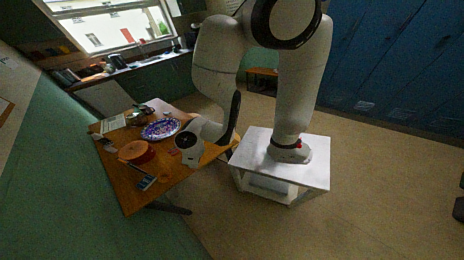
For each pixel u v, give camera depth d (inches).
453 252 32.98
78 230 16.13
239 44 11.04
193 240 38.62
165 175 28.91
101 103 82.71
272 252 37.52
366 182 47.28
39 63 73.97
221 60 11.32
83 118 55.44
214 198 50.61
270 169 26.51
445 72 41.50
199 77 12.73
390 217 39.46
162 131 39.83
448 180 44.25
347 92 62.19
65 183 20.50
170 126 41.06
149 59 98.85
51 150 24.27
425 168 47.93
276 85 104.71
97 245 16.38
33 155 20.28
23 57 63.11
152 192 26.43
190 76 108.40
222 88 13.30
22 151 19.37
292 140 22.94
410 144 55.50
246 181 48.09
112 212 23.03
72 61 80.73
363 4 42.45
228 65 11.81
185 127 18.74
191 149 16.90
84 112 64.81
